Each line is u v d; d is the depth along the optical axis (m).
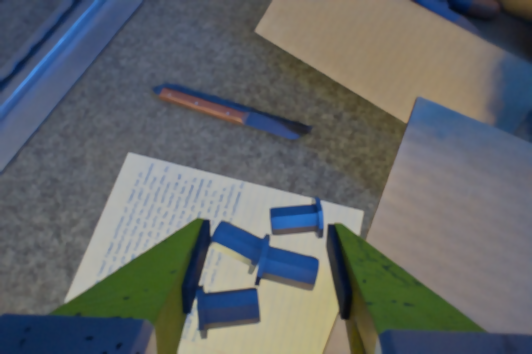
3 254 0.378
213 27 0.472
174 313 0.086
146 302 0.077
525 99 0.302
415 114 0.207
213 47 0.461
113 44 0.467
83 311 0.073
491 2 0.443
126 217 0.387
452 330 0.071
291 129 0.411
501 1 0.454
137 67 0.453
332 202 0.388
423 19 0.324
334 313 0.349
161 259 0.094
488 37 0.450
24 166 0.411
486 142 0.204
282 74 0.444
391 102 0.330
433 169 0.197
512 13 0.456
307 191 0.393
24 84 0.436
